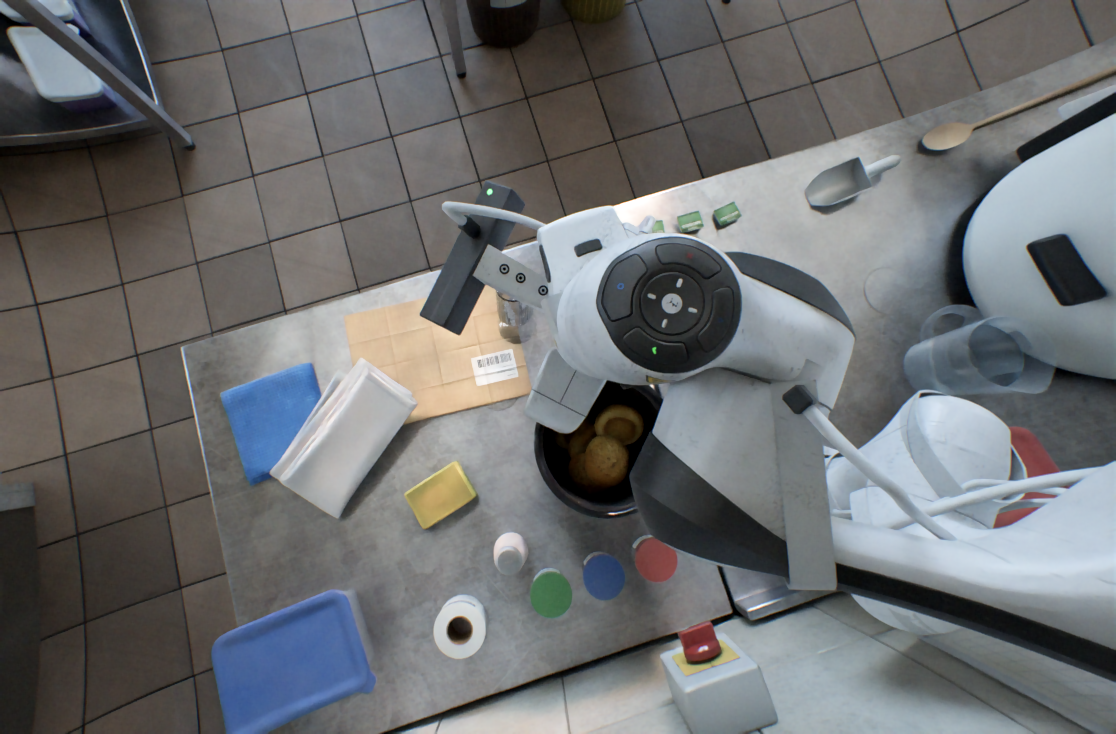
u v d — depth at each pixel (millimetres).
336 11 2143
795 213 1048
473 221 450
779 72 2101
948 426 606
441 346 1000
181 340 1926
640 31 2129
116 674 1753
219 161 2039
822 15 2139
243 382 994
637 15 2141
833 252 1035
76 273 1965
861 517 629
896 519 377
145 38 2117
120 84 1716
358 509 957
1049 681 596
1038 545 302
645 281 287
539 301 463
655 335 285
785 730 596
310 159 2042
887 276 1027
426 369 993
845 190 1052
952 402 620
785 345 311
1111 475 317
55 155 2037
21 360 1914
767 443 320
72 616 1781
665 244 290
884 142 1072
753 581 938
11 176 2021
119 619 1778
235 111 2072
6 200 2007
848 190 1050
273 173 2030
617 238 432
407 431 979
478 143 2051
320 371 997
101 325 1935
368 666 834
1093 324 861
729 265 287
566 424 491
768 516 320
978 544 321
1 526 1751
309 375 984
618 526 952
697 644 670
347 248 1985
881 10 2140
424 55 2111
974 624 296
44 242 1983
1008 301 930
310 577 938
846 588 315
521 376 991
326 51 2113
